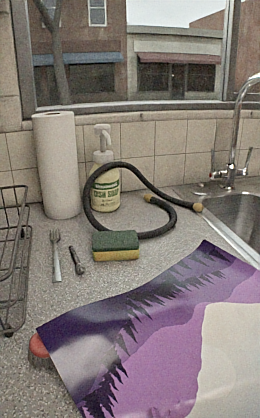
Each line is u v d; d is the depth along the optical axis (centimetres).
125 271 48.9
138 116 74.8
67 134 60.2
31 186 75.1
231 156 77.9
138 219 66.8
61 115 57.6
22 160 71.4
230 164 79.0
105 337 32.6
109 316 35.3
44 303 41.7
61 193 64.7
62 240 59.0
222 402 27.1
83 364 29.7
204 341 34.0
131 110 79.4
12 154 70.1
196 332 35.3
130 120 74.7
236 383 28.2
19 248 56.2
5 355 32.7
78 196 69.0
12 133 67.8
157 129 76.7
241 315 37.6
